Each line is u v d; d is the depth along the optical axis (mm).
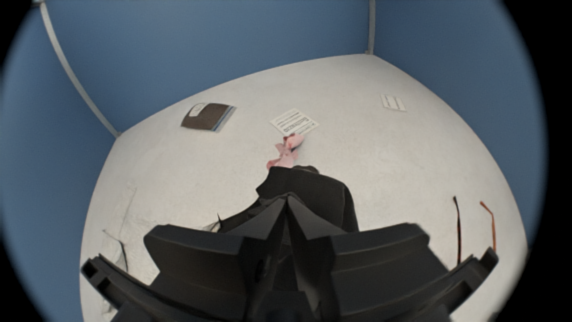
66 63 197
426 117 268
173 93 524
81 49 215
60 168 215
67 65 206
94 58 277
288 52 518
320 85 416
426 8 171
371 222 182
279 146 285
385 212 184
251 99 432
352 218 169
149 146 411
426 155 214
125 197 299
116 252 189
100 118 443
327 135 297
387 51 449
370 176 225
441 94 288
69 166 258
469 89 171
